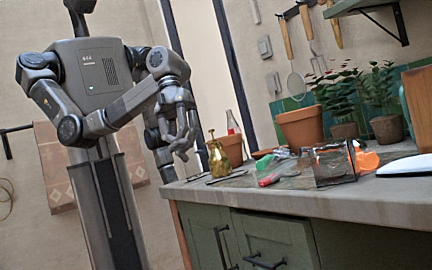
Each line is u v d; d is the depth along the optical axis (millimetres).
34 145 2484
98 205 1835
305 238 898
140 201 2715
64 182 2372
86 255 2544
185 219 1493
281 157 1442
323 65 1513
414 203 607
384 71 1286
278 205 909
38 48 2549
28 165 2460
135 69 1911
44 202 2476
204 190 1232
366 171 887
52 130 2374
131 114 1351
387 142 1186
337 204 747
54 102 1477
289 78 1691
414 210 609
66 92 1657
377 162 905
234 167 1539
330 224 927
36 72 1549
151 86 1303
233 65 2035
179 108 1130
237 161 1542
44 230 2461
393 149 1088
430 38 1147
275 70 1758
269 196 932
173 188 1456
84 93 1672
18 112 2466
